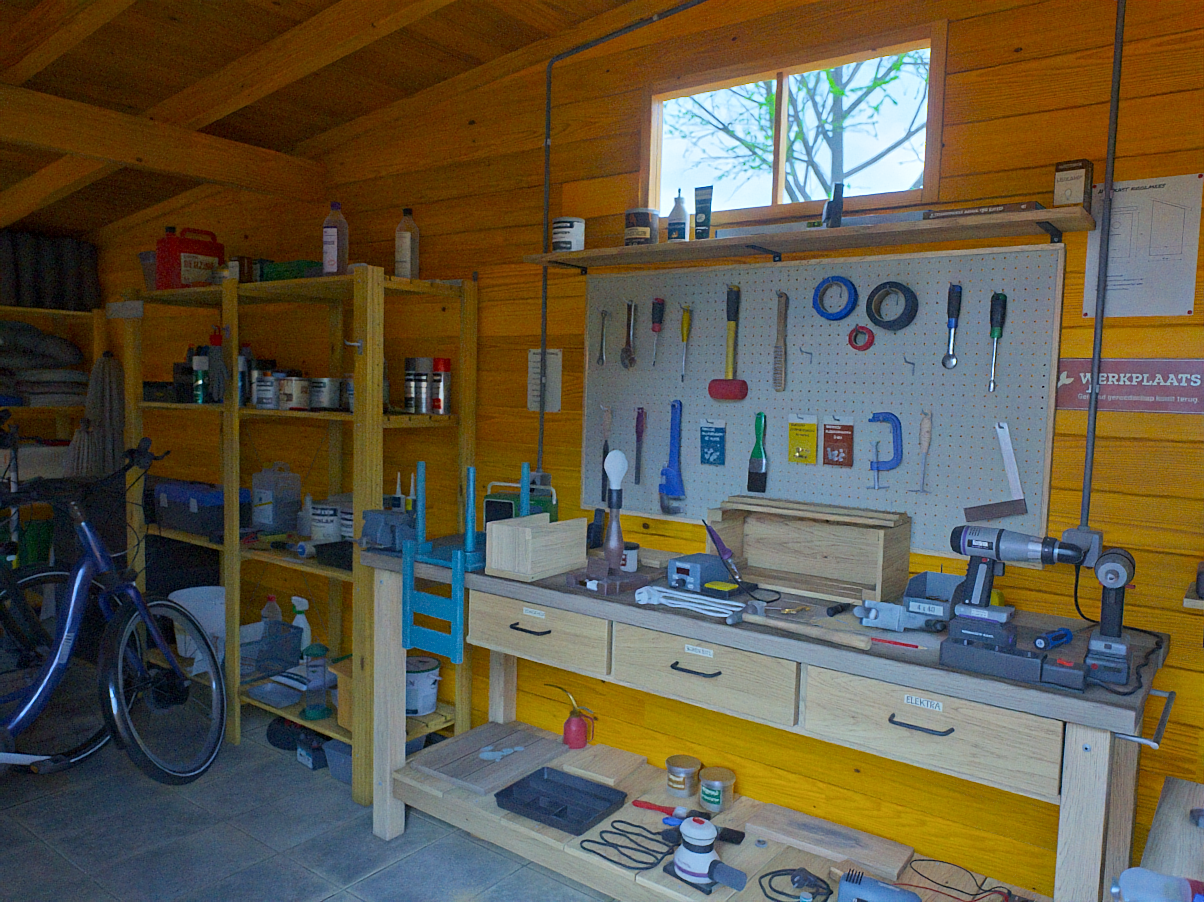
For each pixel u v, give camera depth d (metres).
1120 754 1.942
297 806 2.893
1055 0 2.031
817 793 2.478
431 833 2.743
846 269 2.331
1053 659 1.600
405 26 2.760
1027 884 2.159
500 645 2.342
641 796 2.560
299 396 3.177
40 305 4.583
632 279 2.739
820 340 2.383
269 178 3.410
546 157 2.929
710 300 2.579
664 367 2.685
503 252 3.087
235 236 4.077
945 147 2.190
